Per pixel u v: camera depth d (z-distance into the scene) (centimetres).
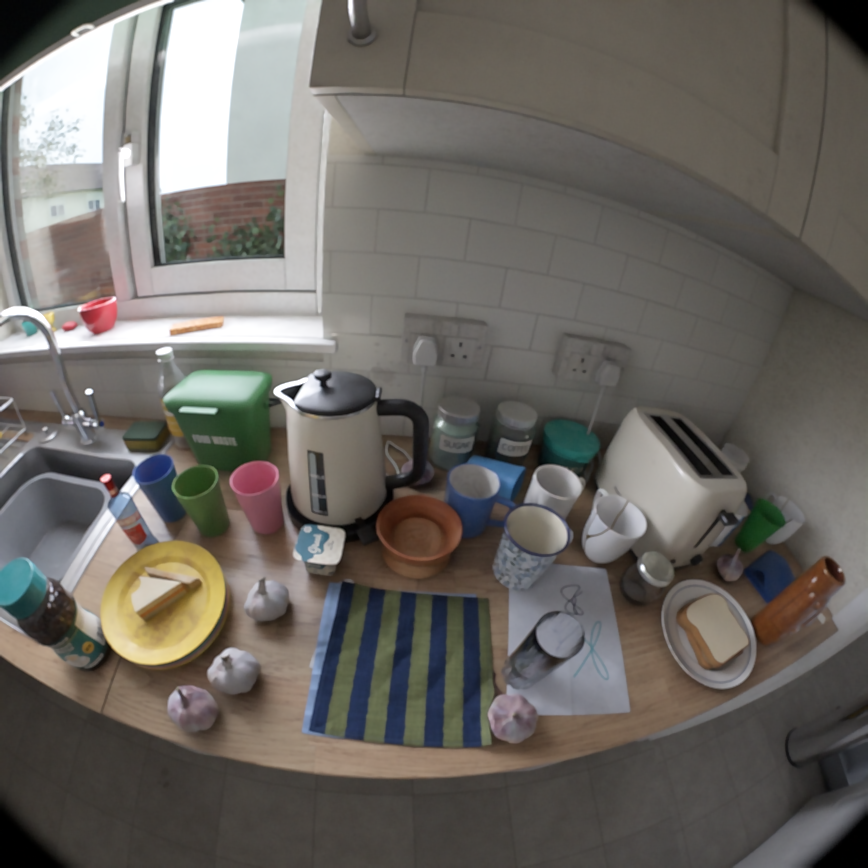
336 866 47.3
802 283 42.4
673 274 54.4
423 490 61.5
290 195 57.1
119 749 56.0
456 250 52.5
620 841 52.9
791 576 45.6
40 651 22.1
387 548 47.5
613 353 61.3
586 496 64.7
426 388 67.8
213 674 27.2
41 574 20.3
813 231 20.4
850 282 23.0
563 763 80.5
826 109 11.2
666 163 20.4
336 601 40.6
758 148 16.7
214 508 43.5
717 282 54.7
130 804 42.1
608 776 74.5
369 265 53.2
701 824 49.9
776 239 26.0
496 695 33.5
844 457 42.6
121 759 53.5
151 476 45.3
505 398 70.1
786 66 10.2
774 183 18.4
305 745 26.0
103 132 37.4
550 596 45.7
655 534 47.2
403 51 14.8
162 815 44.2
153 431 58.9
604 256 53.1
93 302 57.1
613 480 59.9
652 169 23.3
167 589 32.8
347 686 32.4
